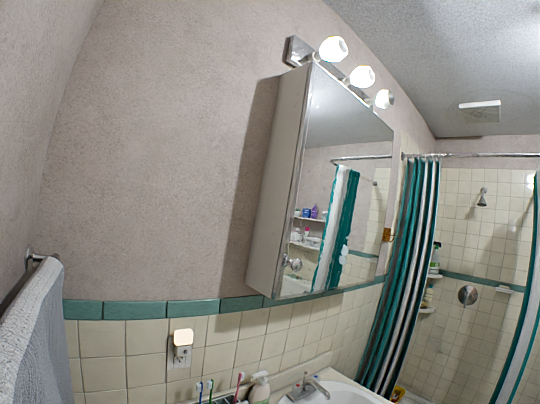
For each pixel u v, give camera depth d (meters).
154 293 0.511
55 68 0.265
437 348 1.544
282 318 0.778
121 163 0.451
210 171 0.583
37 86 0.222
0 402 0.070
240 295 0.666
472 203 1.565
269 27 0.653
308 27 0.760
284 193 0.601
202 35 0.527
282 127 0.648
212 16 0.535
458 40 0.772
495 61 0.783
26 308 0.164
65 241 0.387
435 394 1.422
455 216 1.668
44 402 0.126
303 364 0.859
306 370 0.871
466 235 1.571
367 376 1.206
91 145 0.408
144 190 0.487
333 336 1.003
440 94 1.234
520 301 1.141
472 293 1.436
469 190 1.596
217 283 0.617
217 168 0.594
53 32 0.204
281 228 0.590
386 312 1.215
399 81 1.249
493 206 1.426
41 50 0.192
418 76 1.141
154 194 0.502
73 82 0.366
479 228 1.495
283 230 0.587
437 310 1.634
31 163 0.278
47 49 0.208
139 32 0.431
